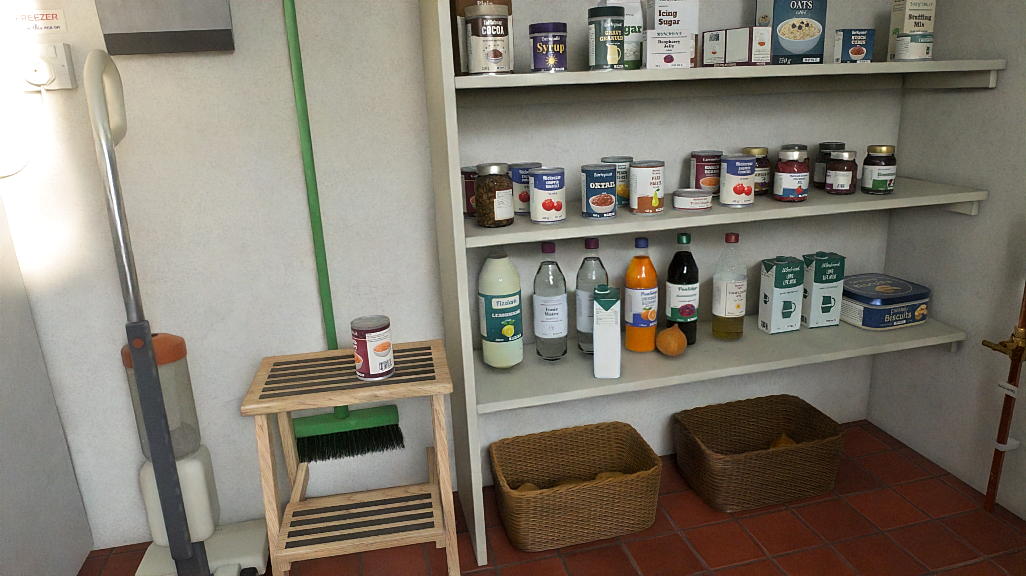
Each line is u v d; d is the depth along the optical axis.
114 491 1.596
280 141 1.474
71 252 1.433
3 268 1.322
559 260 1.705
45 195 1.392
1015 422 1.578
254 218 1.505
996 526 1.562
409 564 1.537
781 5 1.473
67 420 1.526
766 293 1.720
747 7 1.641
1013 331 1.502
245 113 1.442
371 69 1.478
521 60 1.549
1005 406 1.539
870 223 1.897
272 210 1.509
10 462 1.269
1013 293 1.549
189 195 1.460
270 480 1.251
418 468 1.770
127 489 1.602
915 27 1.584
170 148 1.425
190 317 1.530
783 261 1.683
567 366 1.590
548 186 1.375
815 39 1.520
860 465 1.843
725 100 1.693
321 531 1.245
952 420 1.761
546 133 1.609
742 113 1.714
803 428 1.863
